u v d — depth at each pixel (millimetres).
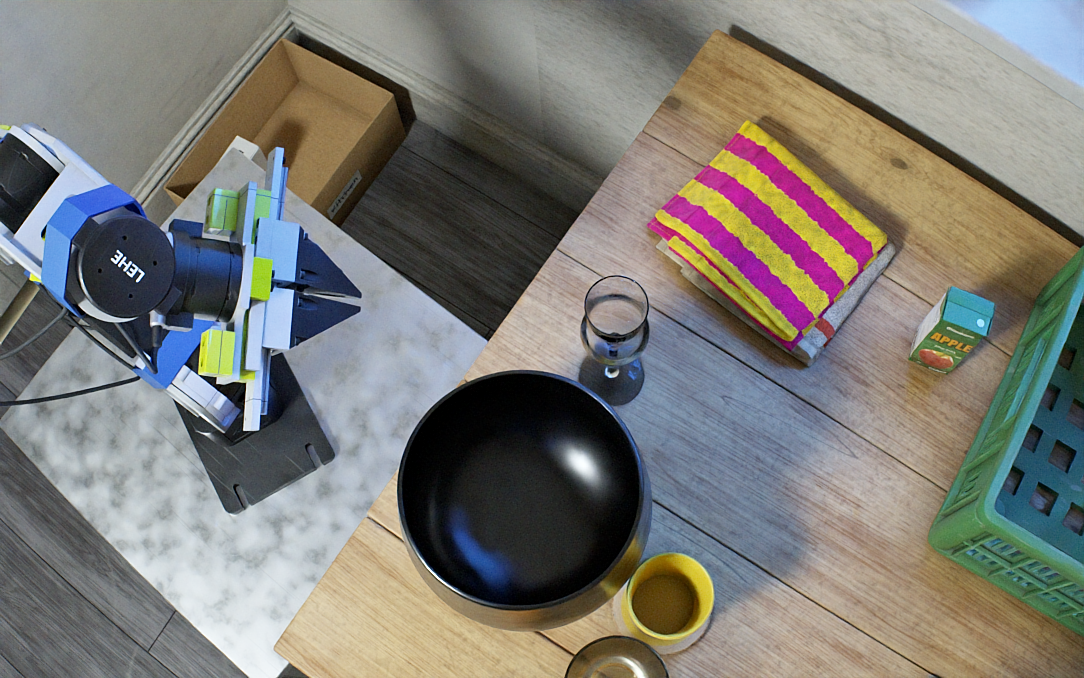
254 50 1883
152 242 643
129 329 930
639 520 796
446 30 1641
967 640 951
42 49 1403
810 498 1002
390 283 1172
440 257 1895
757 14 1152
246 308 747
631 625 966
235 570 1081
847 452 1014
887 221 1087
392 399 1132
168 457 1121
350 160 1816
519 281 1875
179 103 1788
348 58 1921
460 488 945
